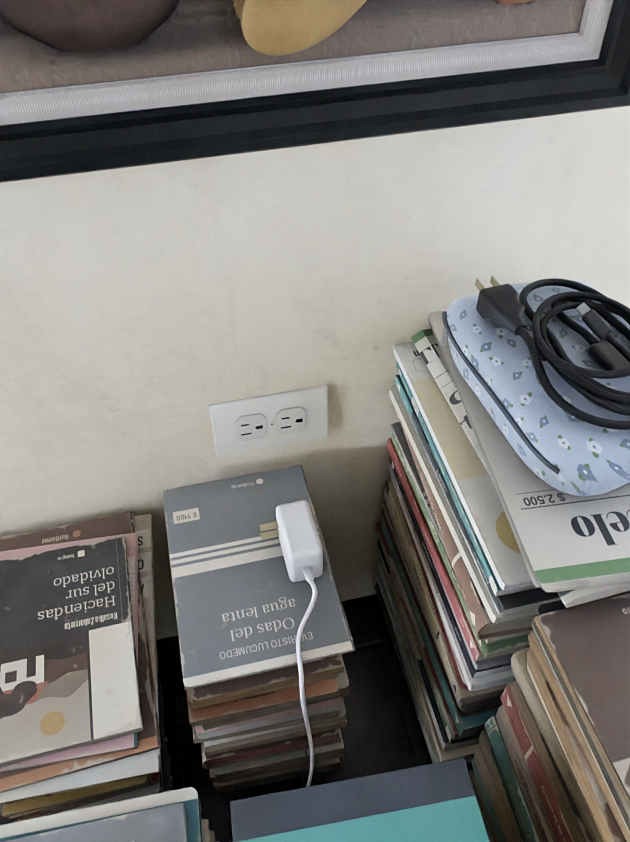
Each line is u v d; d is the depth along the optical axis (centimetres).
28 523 71.7
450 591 60.7
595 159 55.8
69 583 64.2
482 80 46.7
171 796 50.1
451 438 55.5
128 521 70.7
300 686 56.5
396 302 61.7
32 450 64.7
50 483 68.3
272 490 68.3
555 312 52.0
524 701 51.5
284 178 51.1
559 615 45.5
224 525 65.6
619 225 61.0
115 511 73.4
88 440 65.3
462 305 55.3
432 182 54.0
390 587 83.4
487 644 54.3
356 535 86.6
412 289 61.0
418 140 51.3
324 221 54.4
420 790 43.9
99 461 67.6
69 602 62.9
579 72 47.9
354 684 85.3
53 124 42.9
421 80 46.1
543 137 53.4
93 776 54.9
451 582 60.9
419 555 68.2
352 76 45.2
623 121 53.9
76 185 48.1
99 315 55.9
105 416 63.7
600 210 59.4
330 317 61.3
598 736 40.3
